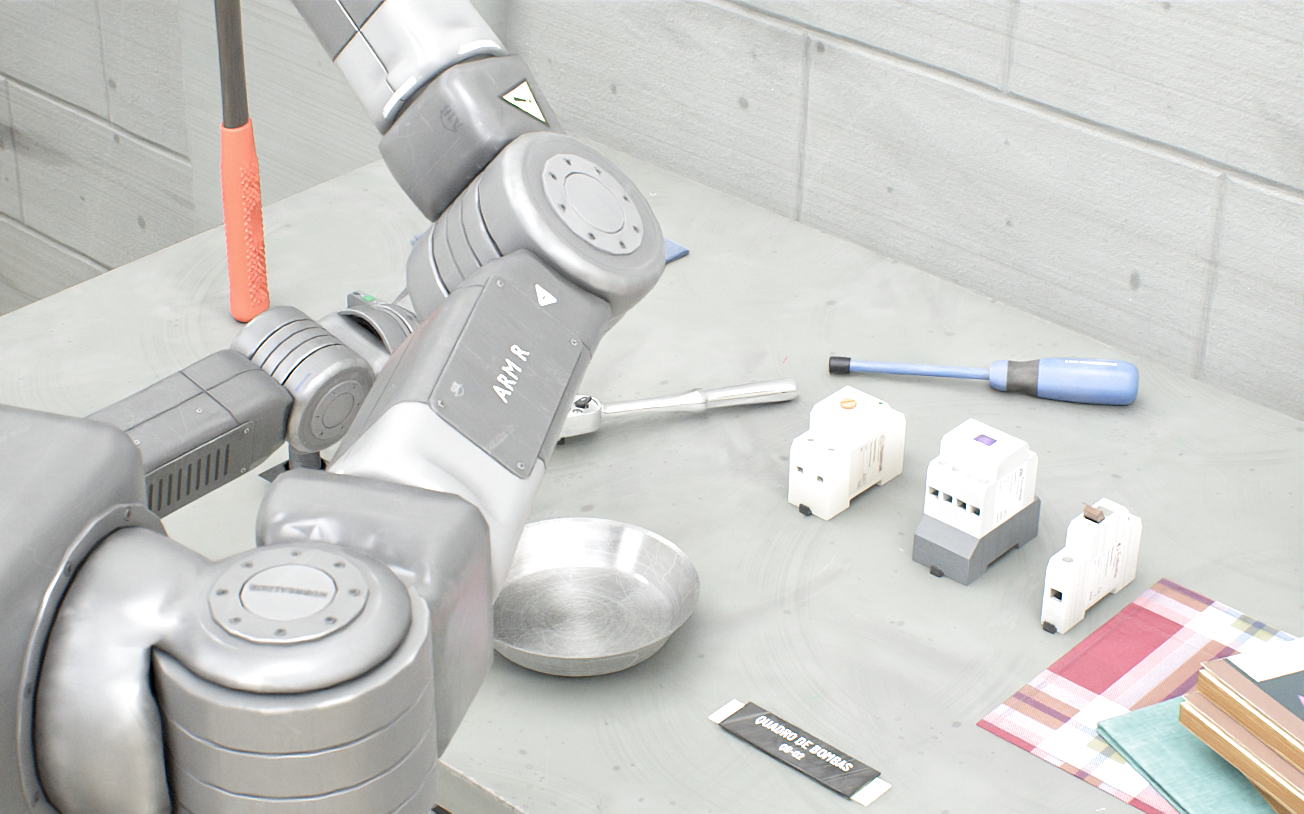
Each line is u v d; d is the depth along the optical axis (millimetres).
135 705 866
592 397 1771
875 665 1545
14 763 870
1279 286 1842
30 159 2984
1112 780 1450
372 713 860
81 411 1796
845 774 1446
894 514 1695
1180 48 1824
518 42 2314
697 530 1674
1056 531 1680
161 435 1409
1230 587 1625
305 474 958
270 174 2399
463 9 1210
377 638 867
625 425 1791
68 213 2970
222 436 1429
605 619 1566
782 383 1813
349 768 865
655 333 1911
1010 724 1494
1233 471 1750
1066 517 1695
